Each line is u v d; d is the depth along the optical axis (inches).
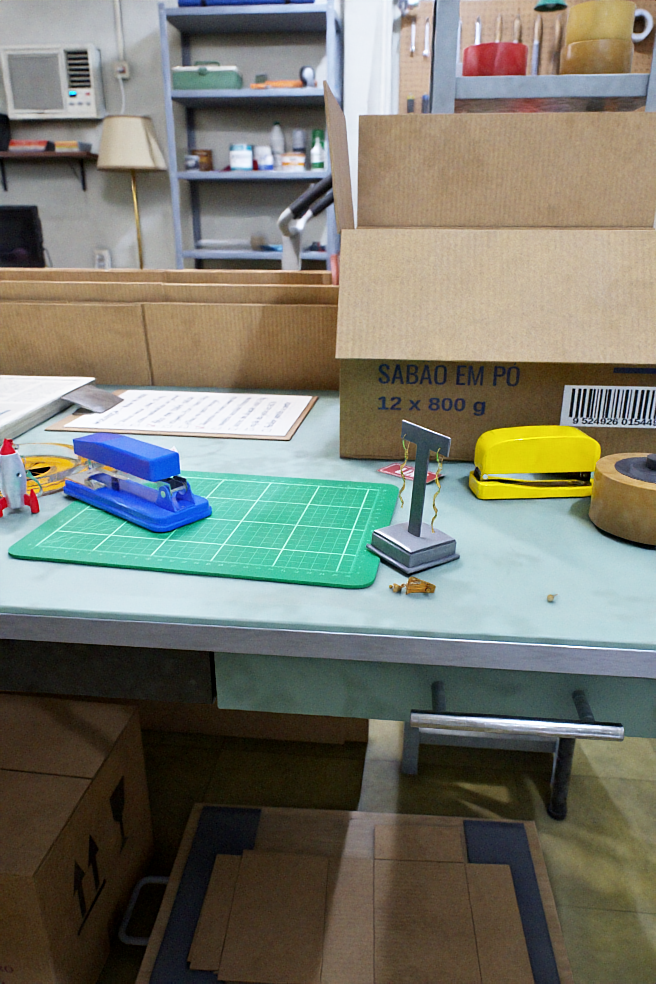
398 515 25.91
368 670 20.64
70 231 152.95
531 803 53.44
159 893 46.25
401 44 133.75
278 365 44.44
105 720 43.63
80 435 35.35
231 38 137.03
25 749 41.23
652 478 23.50
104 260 153.01
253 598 20.22
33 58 137.79
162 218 150.07
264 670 21.01
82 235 152.99
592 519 24.82
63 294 44.43
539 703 20.45
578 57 39.90
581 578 21.39
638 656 18.31
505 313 27.50
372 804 53.32
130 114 143.59
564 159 37.03
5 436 33.97
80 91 138.53
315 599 20.18
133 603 19.95
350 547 23.06
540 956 38.39
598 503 24.31
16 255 144.57
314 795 54.14
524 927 39.96
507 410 30.69
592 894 46.25
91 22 138.50
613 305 27.25
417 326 27.65
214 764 57.19
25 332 45.13
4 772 39.52
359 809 52.86
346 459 31.92
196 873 43.20
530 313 27.43
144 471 24.52
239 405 40.39
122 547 23.02
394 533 22.34
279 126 138.34
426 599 20.19
